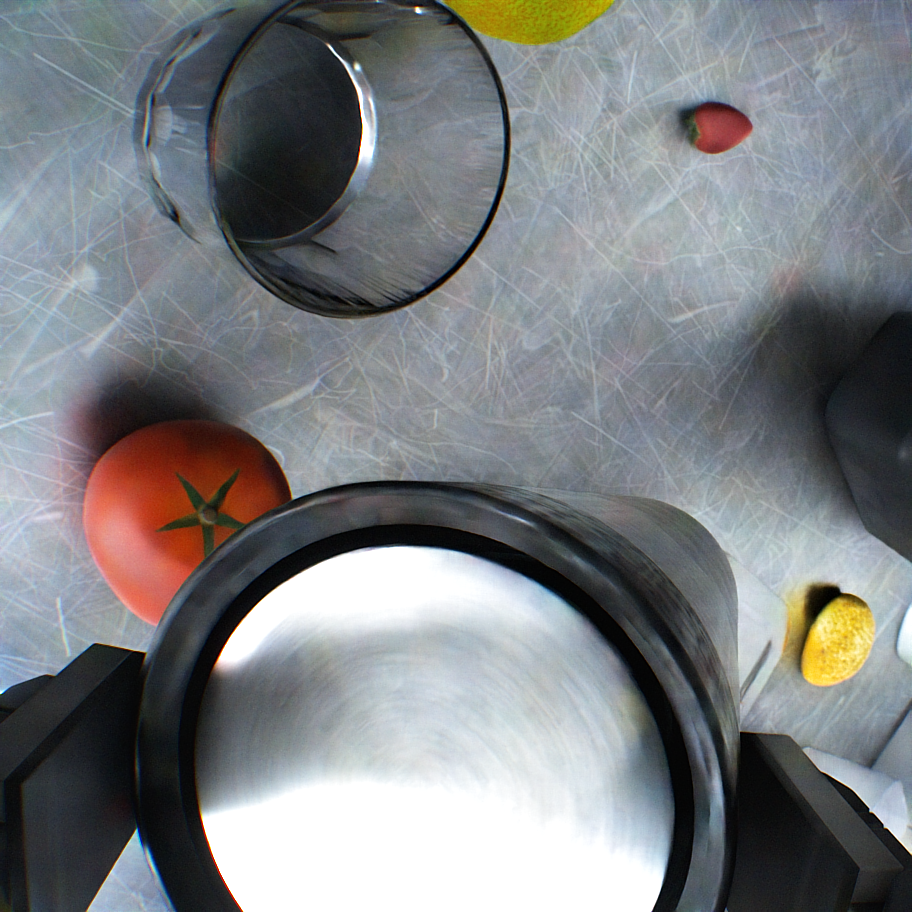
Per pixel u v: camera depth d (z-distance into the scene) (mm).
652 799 88
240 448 234
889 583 751
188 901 83
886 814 761
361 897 87
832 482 608
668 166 387
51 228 202
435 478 346
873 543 696
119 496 208
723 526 522
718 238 431
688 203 406
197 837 87
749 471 524
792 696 679
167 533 214
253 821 86
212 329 253
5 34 174
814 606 653
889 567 739
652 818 88
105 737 75
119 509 208
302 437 292
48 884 61
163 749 85
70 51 189
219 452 228
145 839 82
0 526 214
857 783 675
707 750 86
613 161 361
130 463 212
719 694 93
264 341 269
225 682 87
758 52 404
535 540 87
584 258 369
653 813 88
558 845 88
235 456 231
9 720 63
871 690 809
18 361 206
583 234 363
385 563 88
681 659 85
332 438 302
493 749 88
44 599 231
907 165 545
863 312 564
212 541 223
